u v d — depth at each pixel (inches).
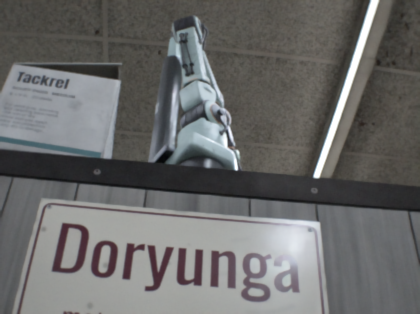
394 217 32.99
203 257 29.80
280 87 112.00
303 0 97.08
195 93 46.99
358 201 33.59
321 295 28.87
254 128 120.49
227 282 28.91
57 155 33.65
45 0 98.22
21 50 106.54
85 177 32.74
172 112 50.49
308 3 97.48
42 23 101.96
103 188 32.31
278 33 102.58
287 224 31.81
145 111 117.82
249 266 29.70
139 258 29.35
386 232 32.17
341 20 99.80
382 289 29.50
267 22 100.87
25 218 30.31
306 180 34.31
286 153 125.82
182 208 31.93
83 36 103.98
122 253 29.44
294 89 112.25
